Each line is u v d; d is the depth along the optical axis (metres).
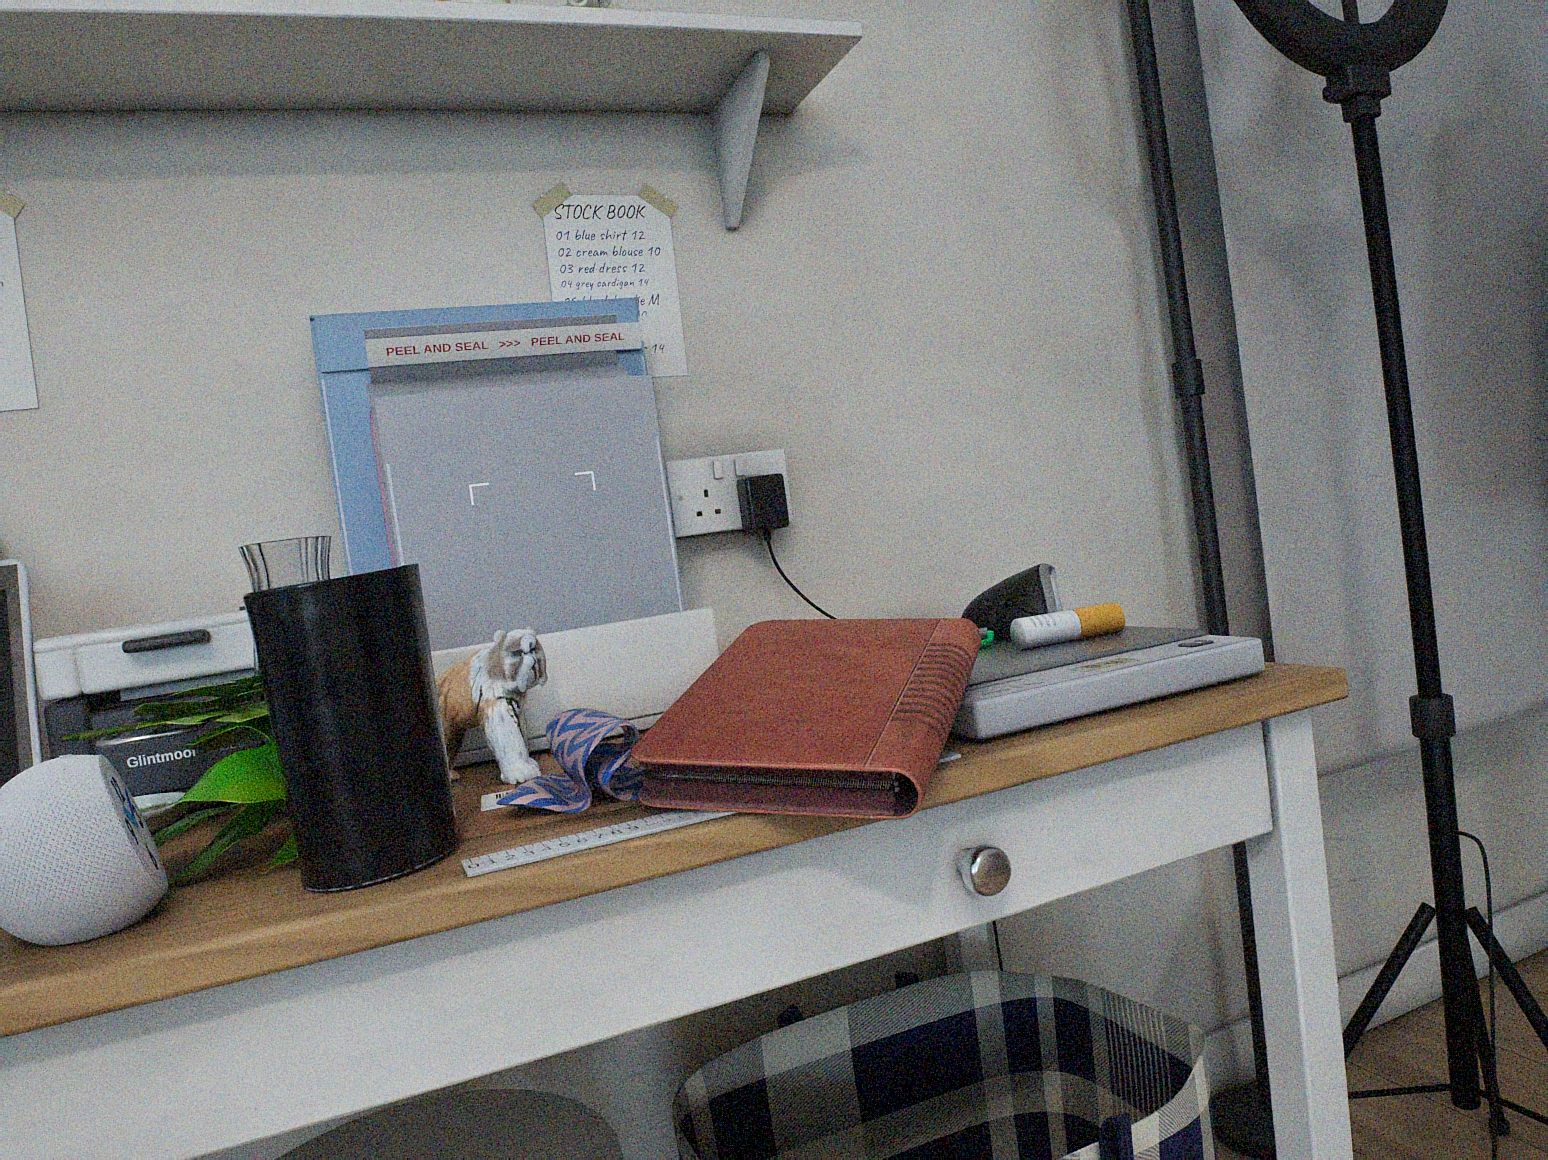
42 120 1.007
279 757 0.574
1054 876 0.724
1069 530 1.445
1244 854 1.400
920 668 0.707
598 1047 1.200
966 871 0.670
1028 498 1.421
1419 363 1.482
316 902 0.555
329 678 0.562
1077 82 1.461
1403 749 1.459
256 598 0.560
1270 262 1.377
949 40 1.385
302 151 1.095
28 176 1.003
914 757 0.592
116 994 0.496
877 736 0.617
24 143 1.002
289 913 0.541
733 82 1.184
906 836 0.682
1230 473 1.473
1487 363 1.538
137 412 1.037
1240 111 1.362
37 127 1.006
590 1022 0.606
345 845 0.567
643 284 1.228
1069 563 1.445
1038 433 1.428
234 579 1.068
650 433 0.959
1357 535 1.430
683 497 1.202
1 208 0.993
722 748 0.628
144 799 0.814
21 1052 0.502
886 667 0.716
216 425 1.064
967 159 1.393
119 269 1.032
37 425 1.005
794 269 1.300
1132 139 1.495
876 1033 1.076
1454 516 1.505
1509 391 1.556
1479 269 1.535
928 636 0.762
